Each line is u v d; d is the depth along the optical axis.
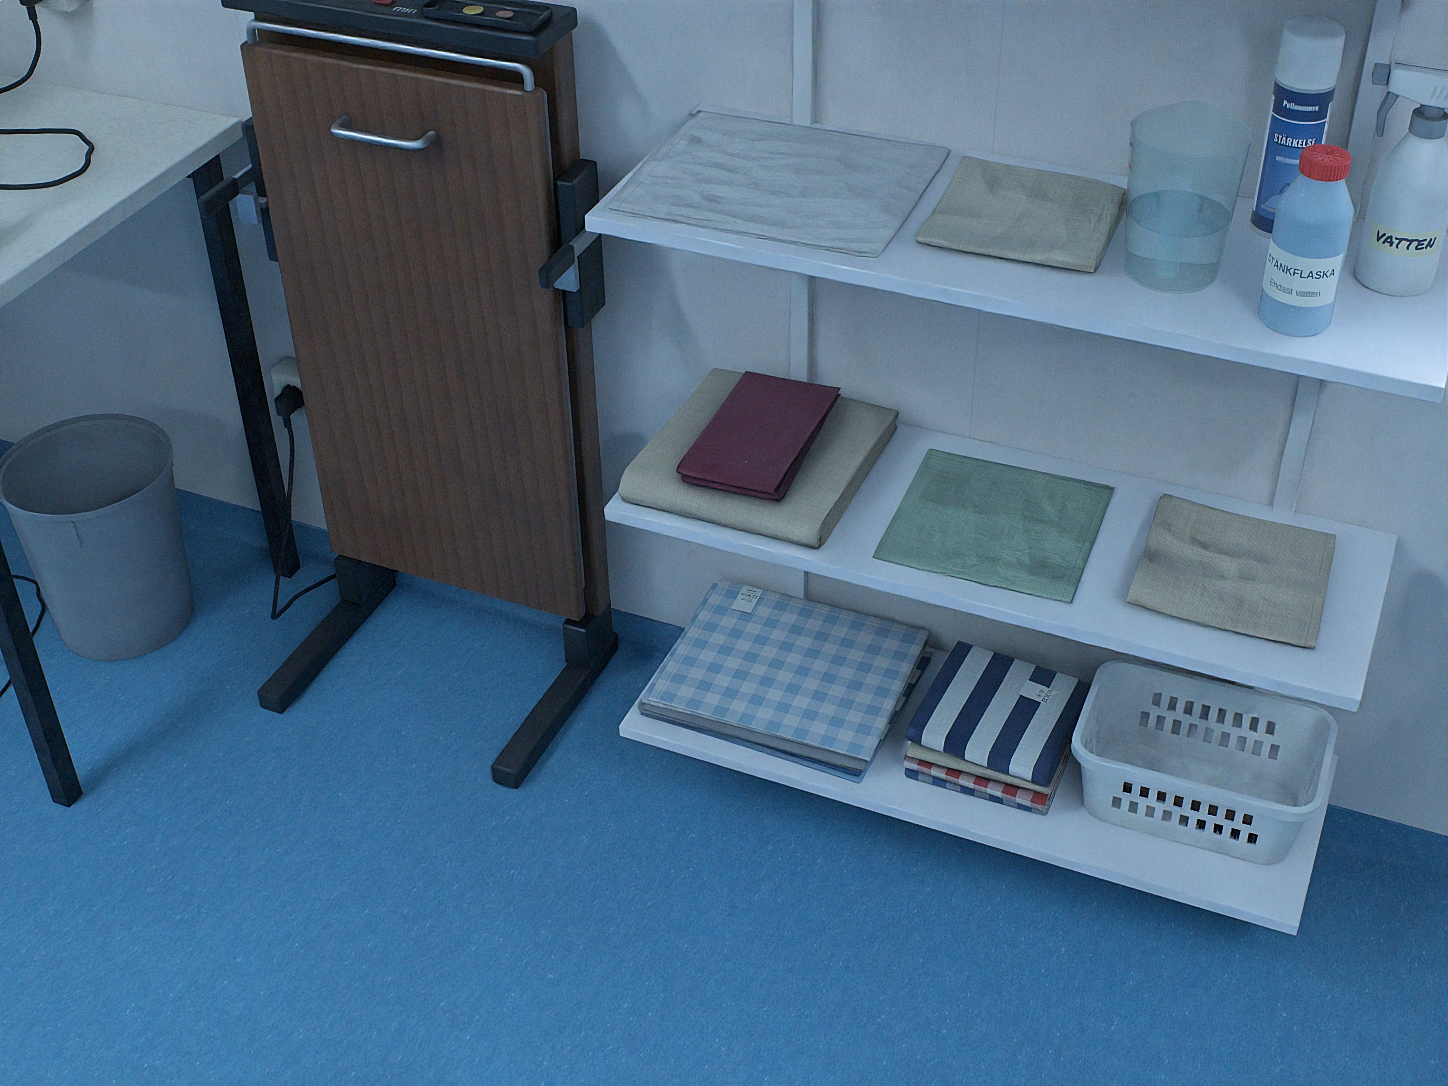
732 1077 2.096
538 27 2.026
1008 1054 2.114
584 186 2.161
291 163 2.266
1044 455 2.199
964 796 2.236
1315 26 1.724
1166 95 1.882
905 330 2.182
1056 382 2.138
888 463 2.191
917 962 2.223
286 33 2.207
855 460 2.133
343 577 2.703
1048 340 2.109
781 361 2.284
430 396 2.402
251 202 2.315
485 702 2.603
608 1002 2.183
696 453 2.114
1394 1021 2.137
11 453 2.620
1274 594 1.956
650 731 2.336
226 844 2.394
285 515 2.776
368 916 2.294
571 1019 2.164
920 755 2.222
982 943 2.244
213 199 2.266
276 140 2.254
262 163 2.286
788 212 1.882
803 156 1.983
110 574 2.577
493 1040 2.142
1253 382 2.032
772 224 1.861
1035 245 1.788
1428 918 2.259
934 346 2.178
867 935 2.257
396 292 2.320
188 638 2.724
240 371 2.604
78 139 2.368
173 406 2.810
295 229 2.328
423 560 2.596
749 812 2.426
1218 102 1.864
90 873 2.357
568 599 2.519
